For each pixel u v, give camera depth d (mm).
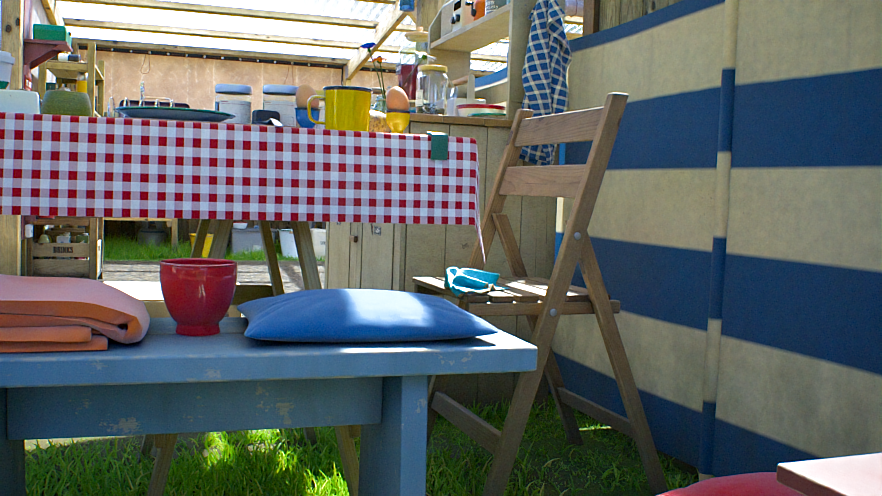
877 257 1412
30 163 1169
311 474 1757
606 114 1642
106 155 1202
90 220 4816
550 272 2439
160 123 1230
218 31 6803
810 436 1542
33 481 1669
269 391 1103
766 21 1652
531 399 1629
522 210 2396
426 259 2315
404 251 2296
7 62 1542
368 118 1391
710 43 1802
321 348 1018
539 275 2428
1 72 1536
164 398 1062
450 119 2295
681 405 1883
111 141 1206
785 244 1611
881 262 1403
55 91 1601
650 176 1994
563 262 1632
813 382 1538
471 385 2386
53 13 5810
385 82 7981
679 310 1891
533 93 2294
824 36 1513
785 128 1607
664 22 1949
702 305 1822
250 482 1778
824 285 1522
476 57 7518
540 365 1631
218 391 1082
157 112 1301
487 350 1062
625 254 2090
